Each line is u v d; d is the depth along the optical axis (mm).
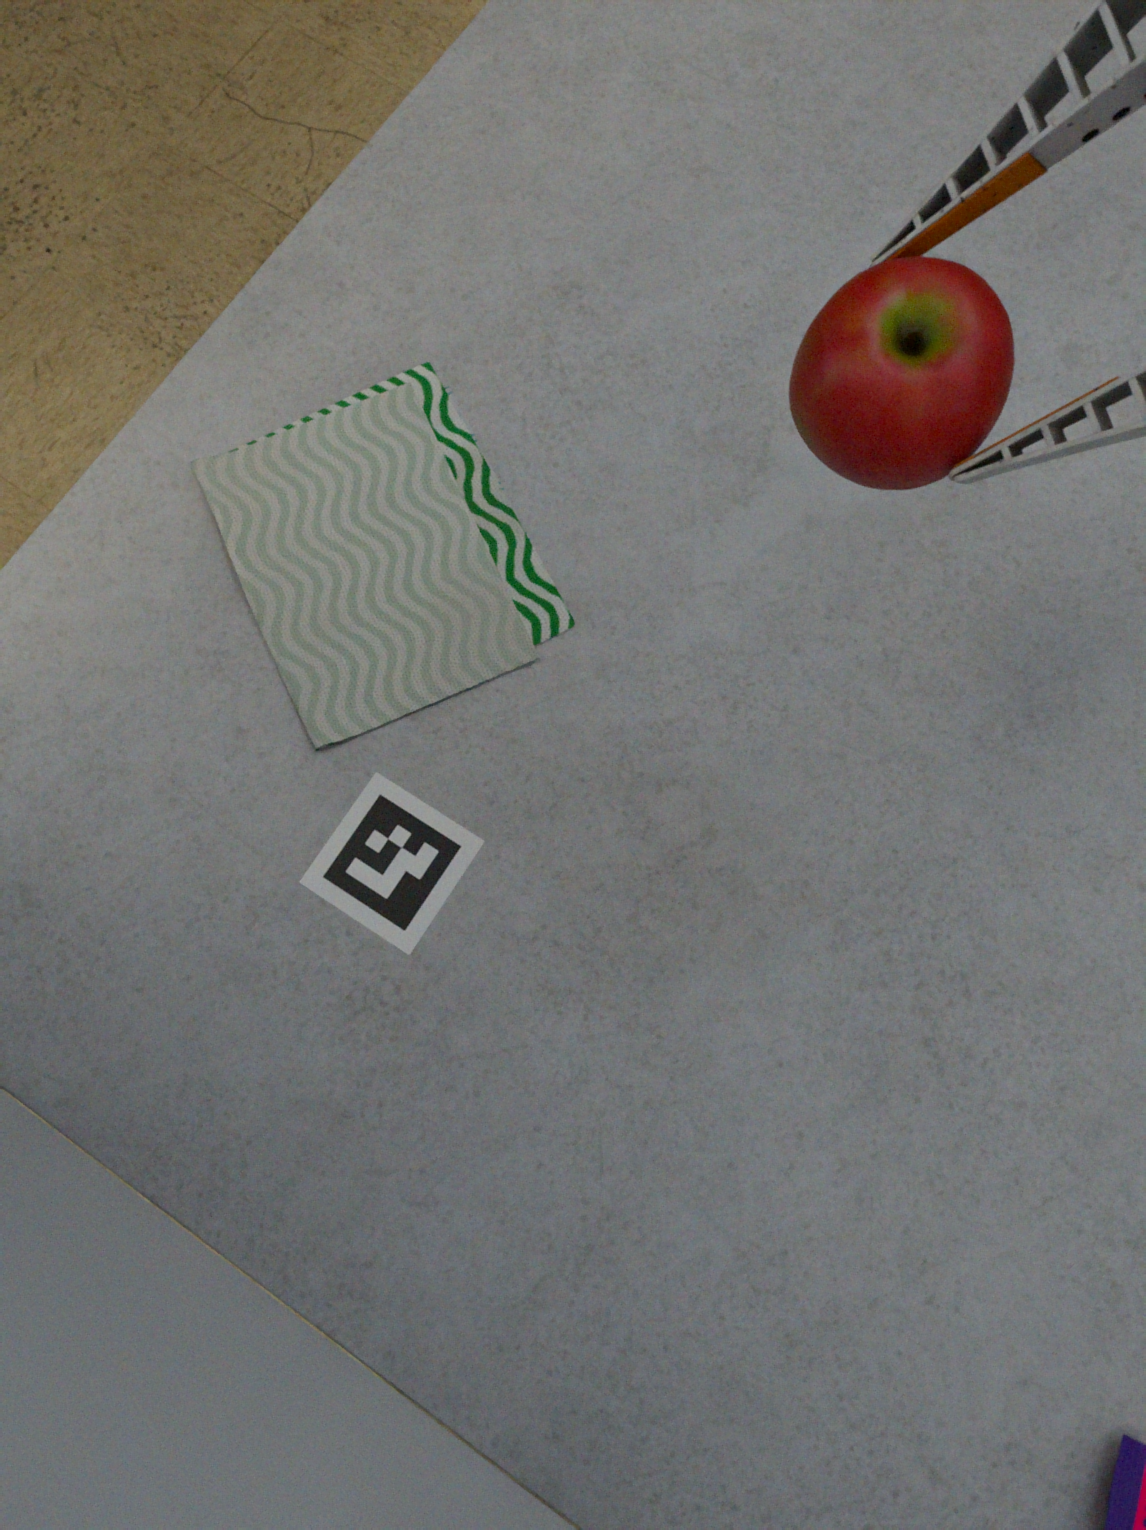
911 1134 579
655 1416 546
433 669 641
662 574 661
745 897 611
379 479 673
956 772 629
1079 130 276
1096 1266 563
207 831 622
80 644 651
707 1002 597
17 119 1610
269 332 704
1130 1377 550
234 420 688
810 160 737
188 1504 370
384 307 709
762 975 601
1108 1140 578
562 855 618
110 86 1625
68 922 609
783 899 611
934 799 625
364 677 640
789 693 642
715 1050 591
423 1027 594
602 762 631
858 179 733
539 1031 593
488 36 764
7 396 1493
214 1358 468
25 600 658
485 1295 560
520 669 646
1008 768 630
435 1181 574
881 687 642
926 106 748
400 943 605
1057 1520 534
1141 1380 549
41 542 667
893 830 621
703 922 608
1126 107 272
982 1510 535
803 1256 564
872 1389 549
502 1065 589
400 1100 584
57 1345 406
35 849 619
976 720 637
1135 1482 525
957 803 625
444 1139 579
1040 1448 542
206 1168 576
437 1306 559
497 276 715
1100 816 623
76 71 1632
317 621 649
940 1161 576
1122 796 626
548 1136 580
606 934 606
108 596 658
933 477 315
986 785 627
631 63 758
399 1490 463
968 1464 540
